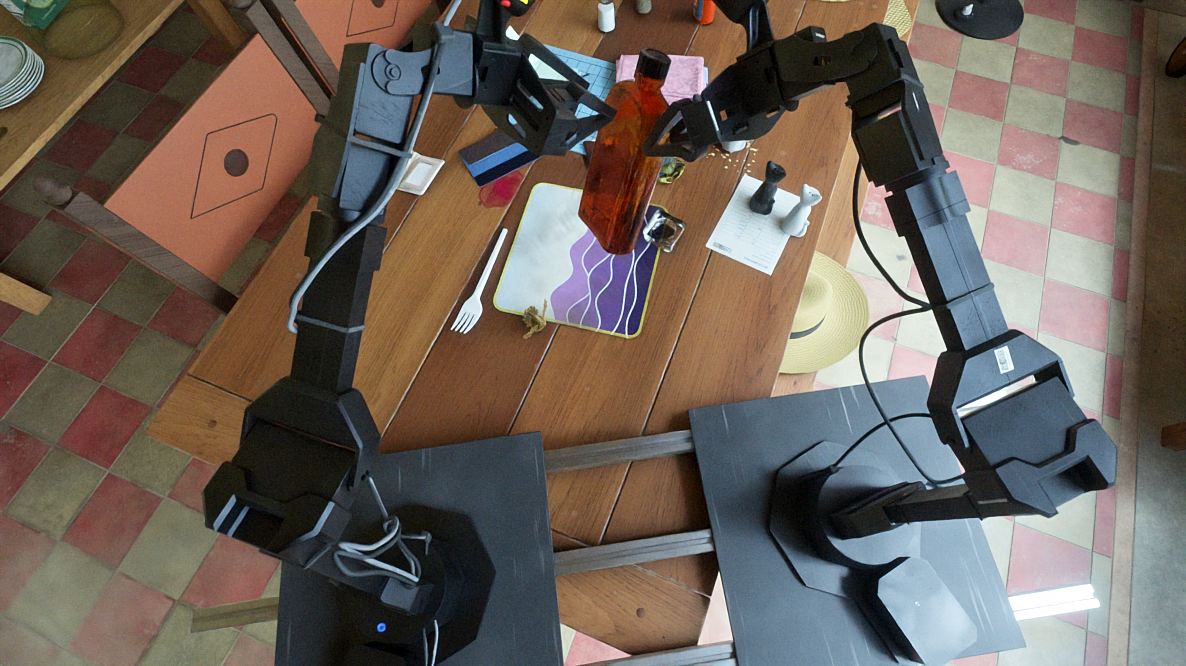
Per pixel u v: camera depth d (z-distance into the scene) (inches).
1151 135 81.94
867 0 50.92
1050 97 84.84
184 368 70.15
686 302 39.73
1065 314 71.37
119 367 70.32
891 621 29.34
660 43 49.24
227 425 36.79
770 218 42.23
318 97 46.52
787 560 31.93
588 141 44.69
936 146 17.00
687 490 34.85
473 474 33.98
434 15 93.18
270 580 60.85
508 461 34.24
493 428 36.49
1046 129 82.55
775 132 45.35
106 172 81.82
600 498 34.74
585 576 33.07
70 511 63.79
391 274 40.89
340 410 17.15
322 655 30.43
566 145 18.47
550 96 17.29
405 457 34.42
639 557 32.31
